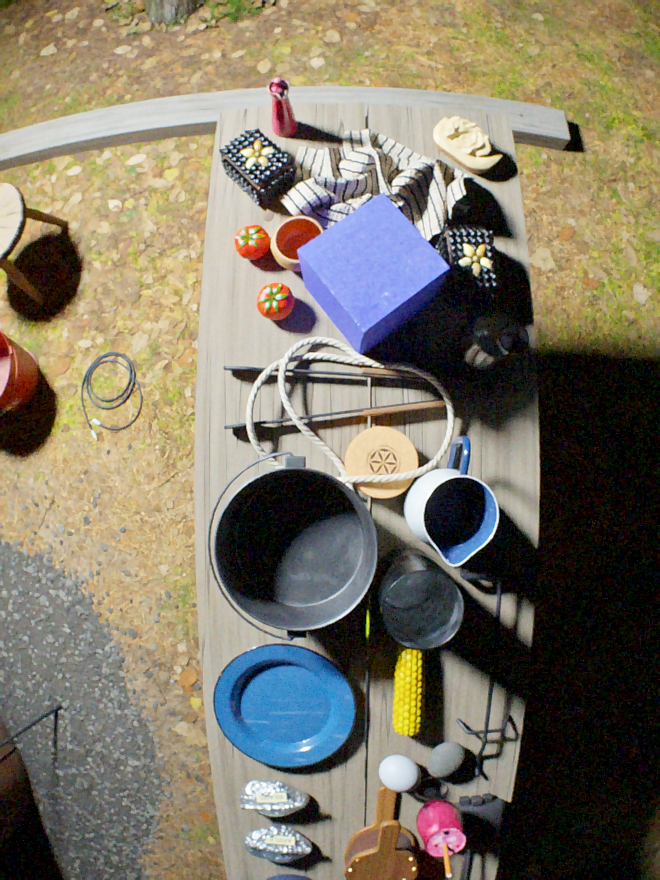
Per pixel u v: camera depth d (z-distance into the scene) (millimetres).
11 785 1446
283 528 809
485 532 715
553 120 1584
